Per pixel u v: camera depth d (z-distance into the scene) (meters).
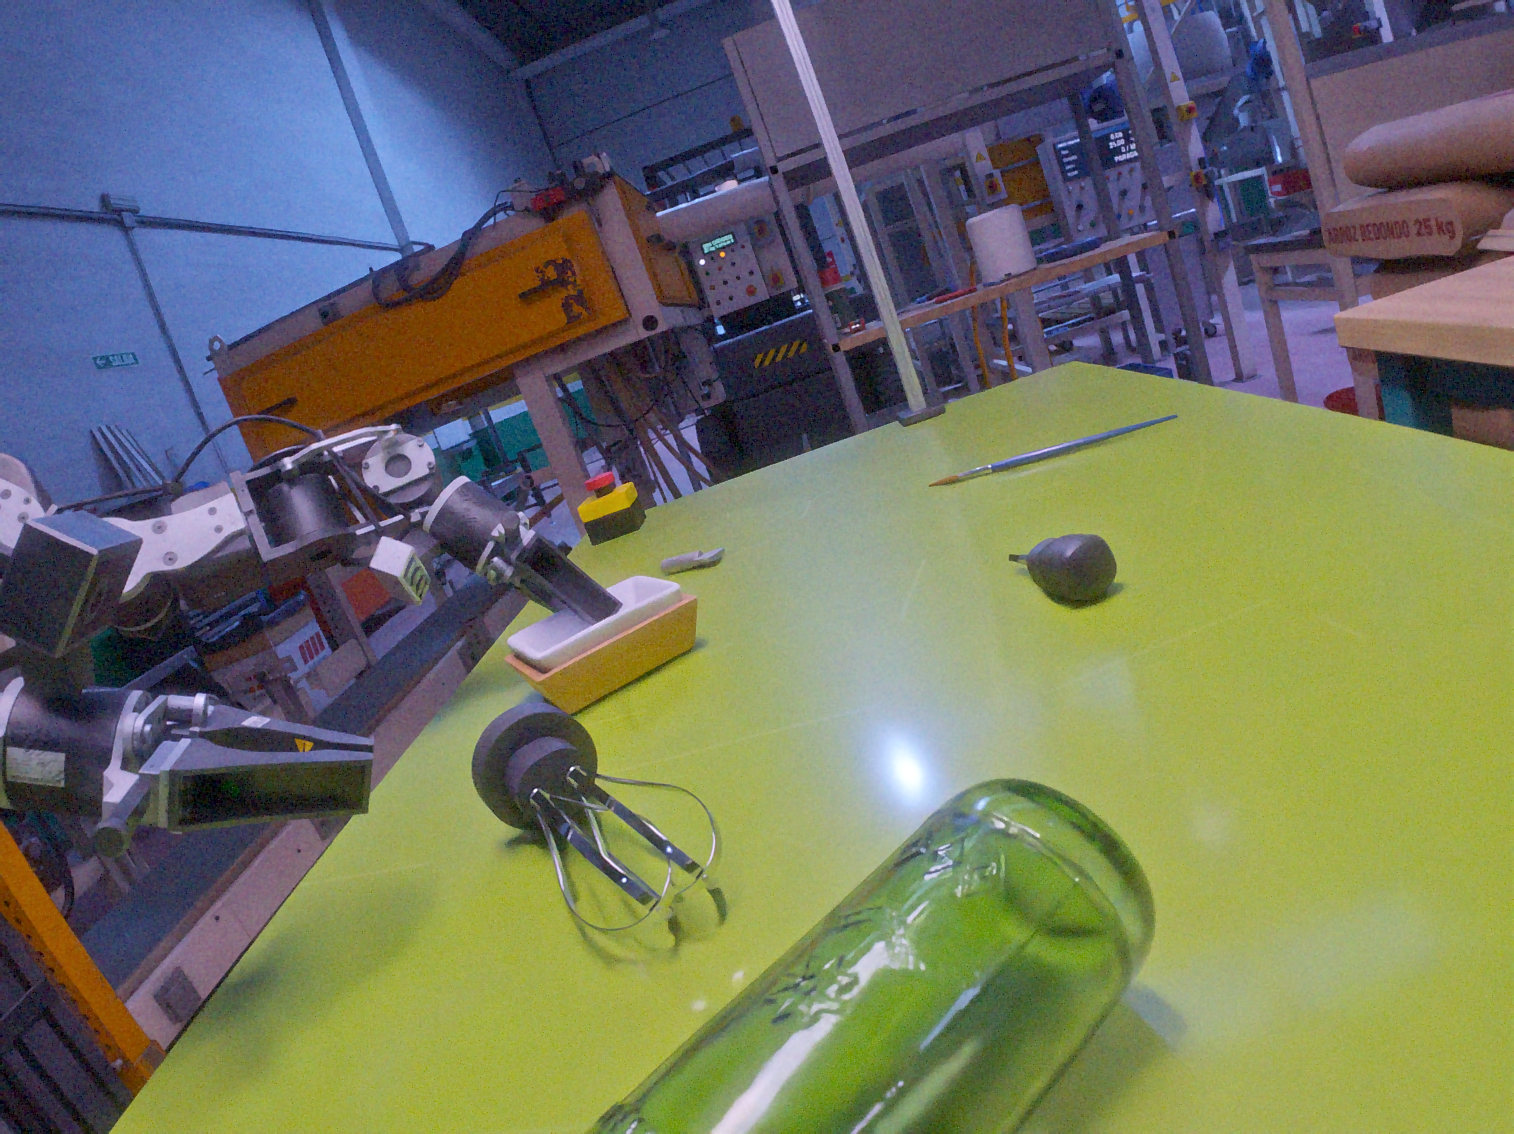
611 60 18.303
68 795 0.305
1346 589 0.362
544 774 0.402
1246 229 6.733
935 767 0.361
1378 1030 0.174
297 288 7.160
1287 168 5.839
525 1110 0.251
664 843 0.312
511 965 0.330
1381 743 0.264
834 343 1.967
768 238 4.318
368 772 0.361
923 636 0.492
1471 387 0.563
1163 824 0.274
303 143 7.919
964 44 1.764
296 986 0.362
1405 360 0.616
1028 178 5.631
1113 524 0.546
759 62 1.798
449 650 3.477
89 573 0.296
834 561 0.691
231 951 1.691
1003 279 2.067
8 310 4.041
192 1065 0.323
